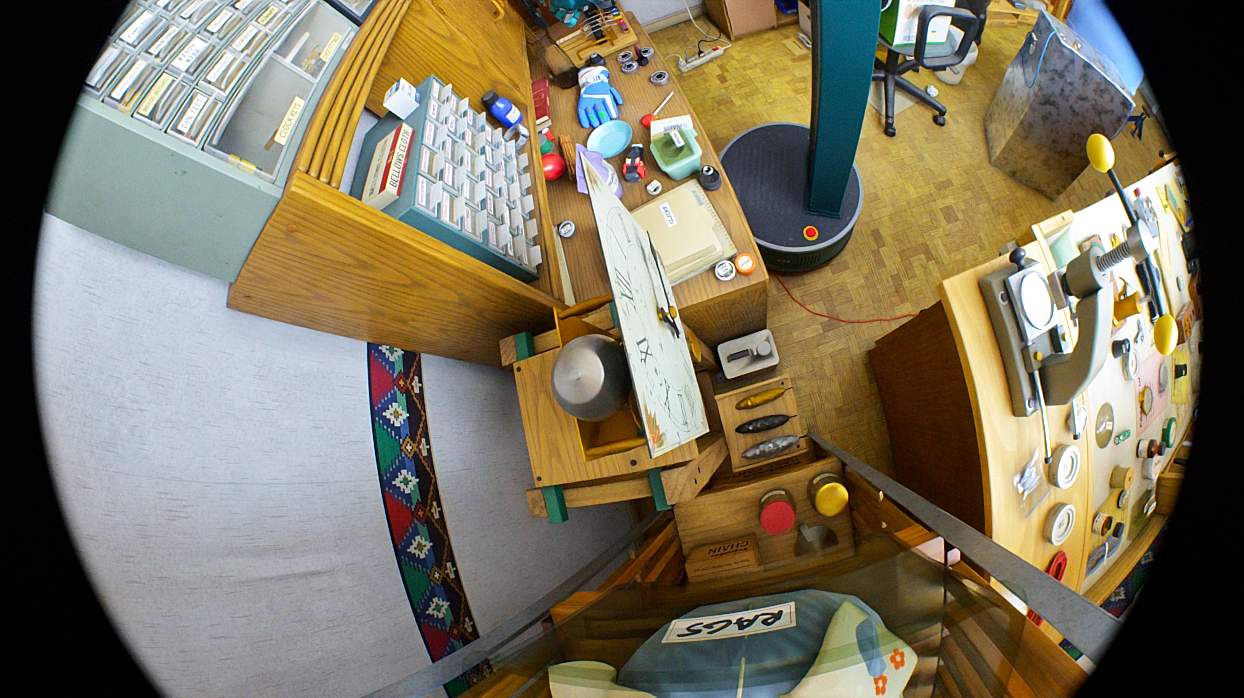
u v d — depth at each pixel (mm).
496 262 531
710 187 711
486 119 741
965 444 503
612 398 288
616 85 890
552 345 575
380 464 484
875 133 1206
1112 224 165
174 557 116
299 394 387
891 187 1155
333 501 379
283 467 325
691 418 345
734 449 822
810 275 1245
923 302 1050
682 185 739
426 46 505
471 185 513
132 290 143
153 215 116
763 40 1494
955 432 547
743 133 1182
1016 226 873
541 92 907
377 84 538
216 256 210
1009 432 229
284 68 194
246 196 178
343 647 267
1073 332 195
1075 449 158
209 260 207
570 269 819
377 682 273
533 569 710
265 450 307
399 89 389
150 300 173
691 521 692
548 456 499
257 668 132
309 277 304
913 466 817
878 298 1128
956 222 1017
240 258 233
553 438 501
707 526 678
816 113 670
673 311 337
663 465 438
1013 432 227
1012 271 235
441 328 533
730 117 1484
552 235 649
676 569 621
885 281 1125
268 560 244
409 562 451
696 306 718
